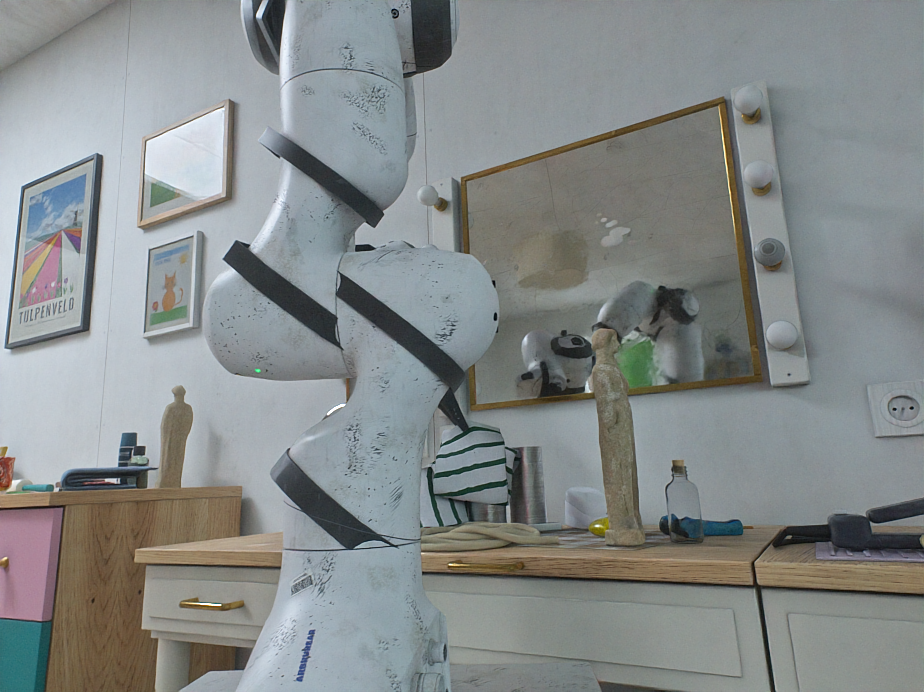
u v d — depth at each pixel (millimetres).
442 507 1007
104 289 2096
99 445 1971
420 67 666
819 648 585
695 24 1248
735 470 1083
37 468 2112
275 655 421
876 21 1093
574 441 1229
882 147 1056
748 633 616
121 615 1319
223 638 973
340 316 510
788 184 1117
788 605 604
